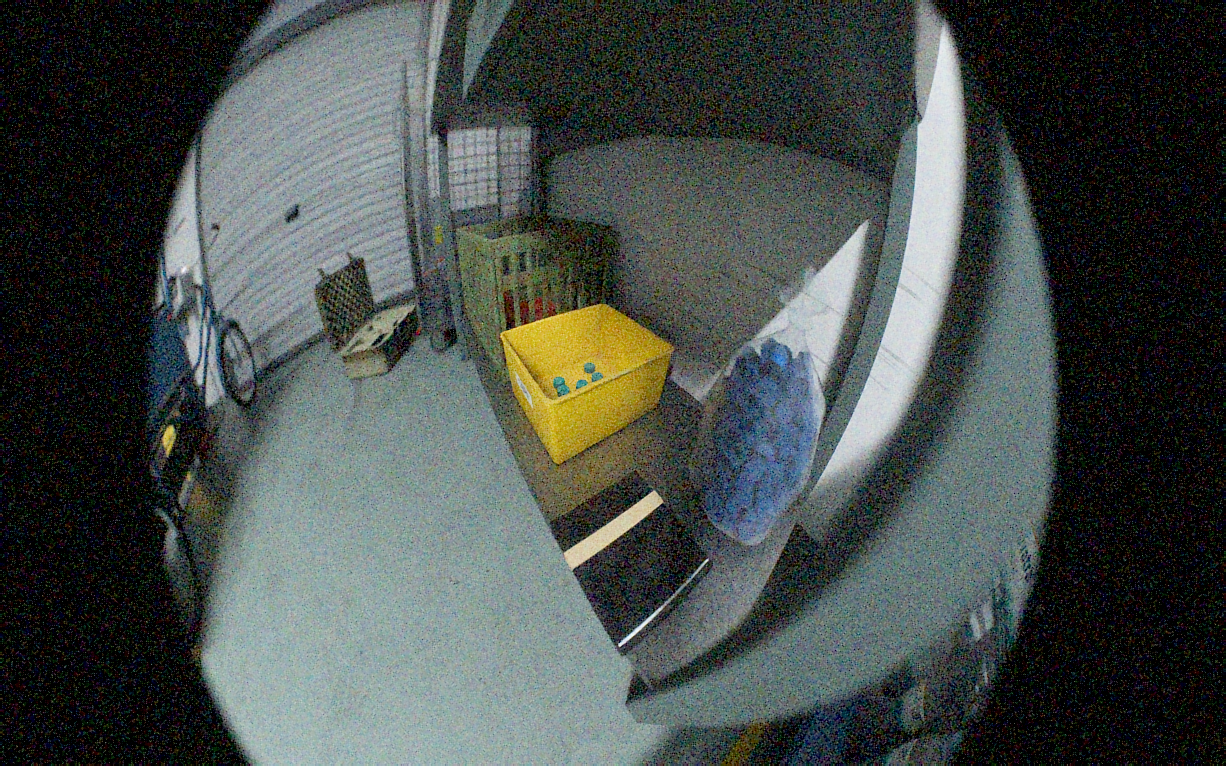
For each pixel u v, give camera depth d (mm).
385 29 579
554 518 408
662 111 306
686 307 630
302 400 813
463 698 301
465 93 211
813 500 439
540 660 383
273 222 658
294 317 1091
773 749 219
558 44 142
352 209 1183
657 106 289
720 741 262
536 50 148
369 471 623
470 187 1810
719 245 502
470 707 293
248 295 638
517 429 547
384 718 210
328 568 372
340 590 352
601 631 433
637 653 268
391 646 322
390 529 512
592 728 300
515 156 1218
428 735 226
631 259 743
